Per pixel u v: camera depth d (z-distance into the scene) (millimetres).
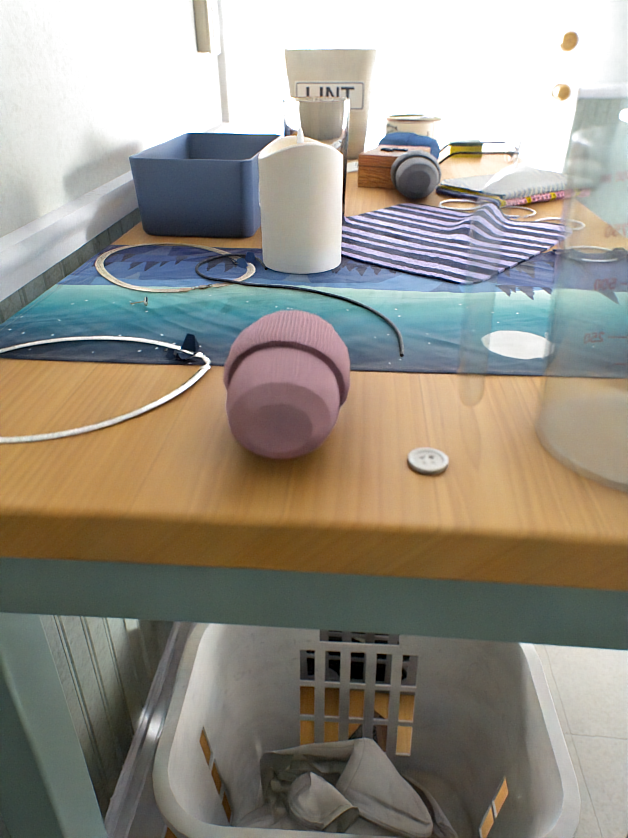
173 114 963
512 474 306
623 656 1293
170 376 398
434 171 801
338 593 335
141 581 342
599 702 1204
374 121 2218
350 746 802
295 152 517
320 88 1076
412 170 798
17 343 439
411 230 701
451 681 881
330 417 292
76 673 685
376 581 328
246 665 882
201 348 428
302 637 868
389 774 773
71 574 343
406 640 859
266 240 571
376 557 282
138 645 878
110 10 724
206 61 1147
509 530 271
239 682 883
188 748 727
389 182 908
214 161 636
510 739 792
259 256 619
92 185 687
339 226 571
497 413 357
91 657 721
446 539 274
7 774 435
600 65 2204
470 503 287
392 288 539
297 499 289
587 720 1172
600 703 1202
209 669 820
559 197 830
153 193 661
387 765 778
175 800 633
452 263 590
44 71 582
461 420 350
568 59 2085
